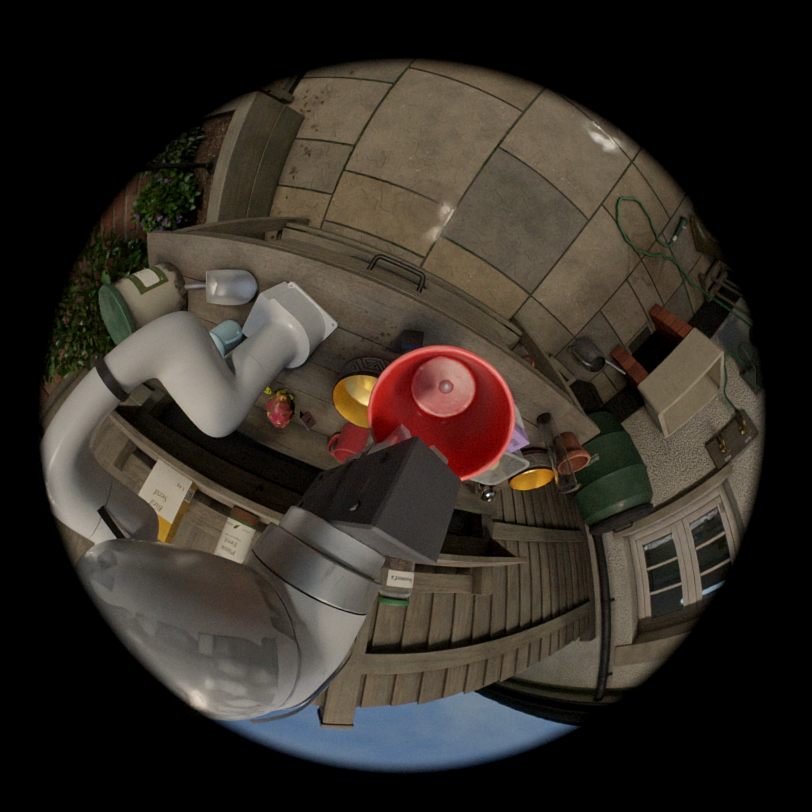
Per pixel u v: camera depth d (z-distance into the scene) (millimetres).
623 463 736
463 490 763
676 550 447
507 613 590
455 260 890
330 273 300
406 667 353
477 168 503
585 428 482
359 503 85
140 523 93
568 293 864
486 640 487
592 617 630
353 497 95
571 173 364
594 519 783
